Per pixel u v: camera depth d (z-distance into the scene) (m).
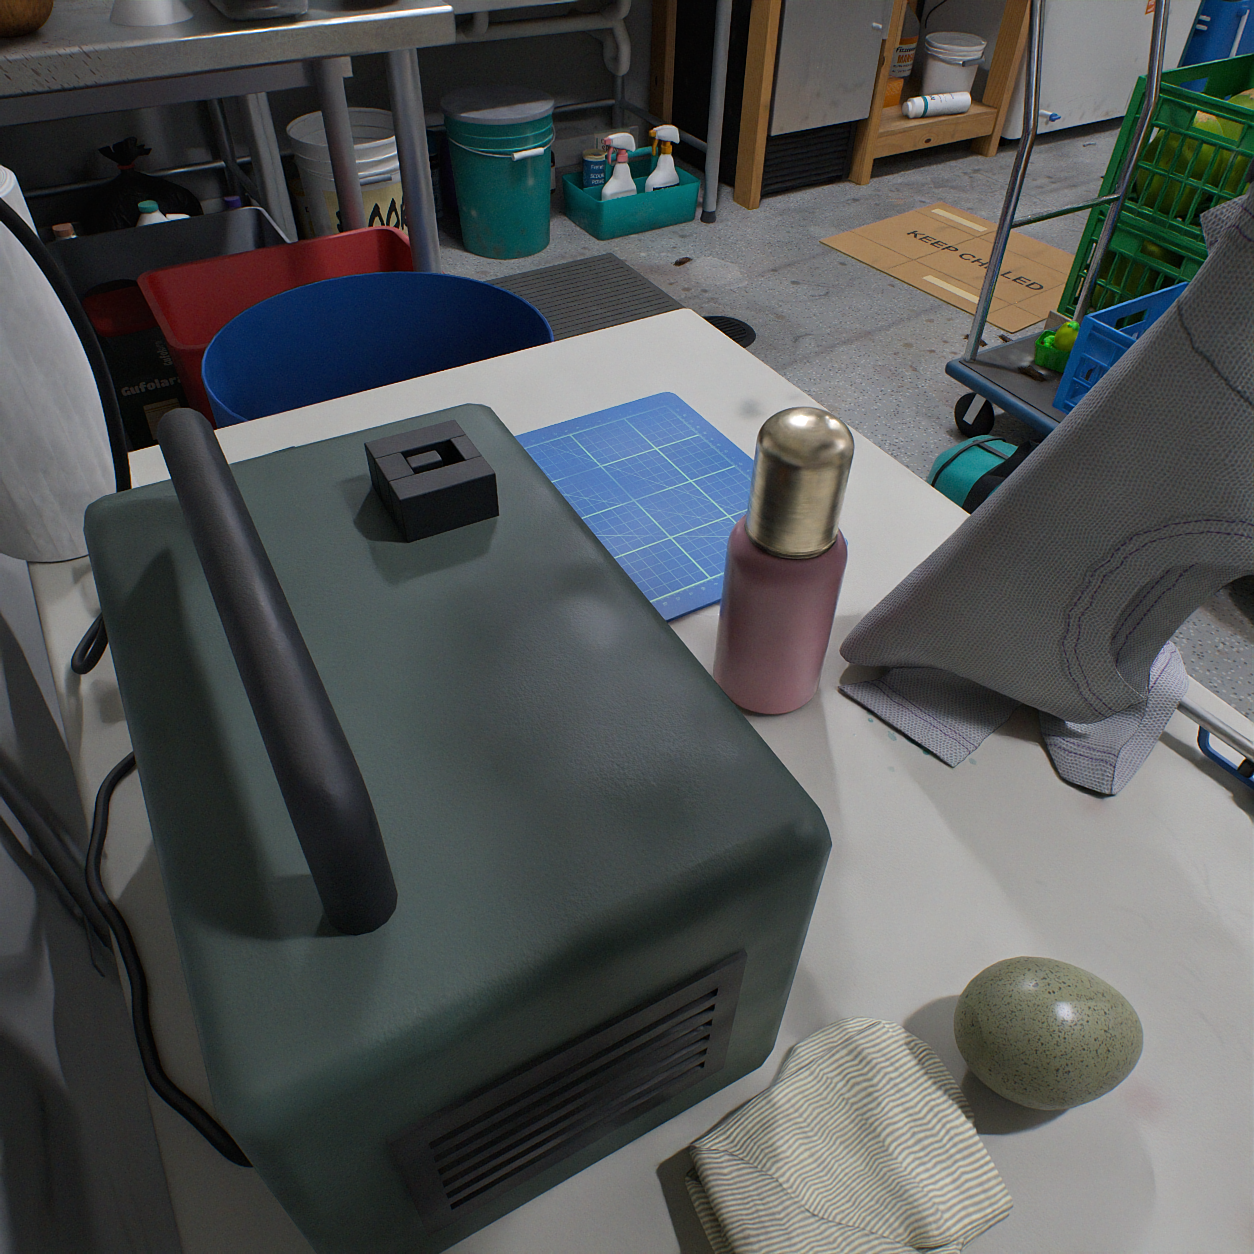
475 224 2.717
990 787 0.538
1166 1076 0.426
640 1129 0.380
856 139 3.186
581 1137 0.346
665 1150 0.401
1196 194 1.927
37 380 0.585
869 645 0.574
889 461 0.766
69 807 0.719
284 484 0.419
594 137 3.099
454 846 0.289
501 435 0.451
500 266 2.738
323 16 1.111
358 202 1.601
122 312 1.620
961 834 0.515
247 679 0.268
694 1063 0.356
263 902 0.275
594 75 3.193
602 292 2.619
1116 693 0.525
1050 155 3.493
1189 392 0.426
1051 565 0.497
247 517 0.321
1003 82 3.308
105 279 2.021
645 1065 0.332
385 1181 0.291
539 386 0.839
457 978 0.260
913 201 3.149
